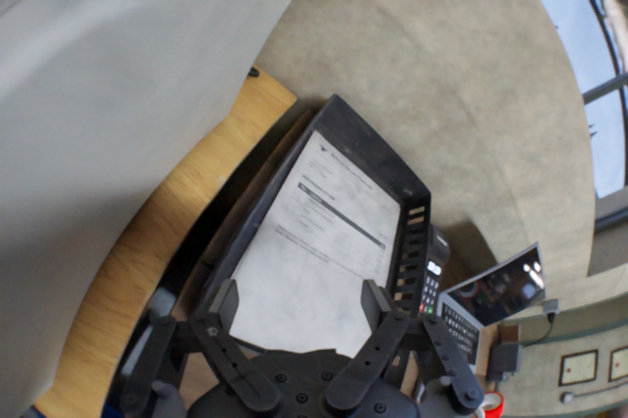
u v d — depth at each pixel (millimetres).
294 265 251
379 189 389
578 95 150
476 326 496
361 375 66
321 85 328
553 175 264
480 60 205
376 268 327
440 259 390
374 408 57
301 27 257
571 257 364
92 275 119
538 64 162
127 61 52
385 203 387
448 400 60
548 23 111
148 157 127
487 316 463
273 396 55
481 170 335
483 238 463
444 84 256
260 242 235
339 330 259
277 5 117
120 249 156
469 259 548
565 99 169
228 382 60
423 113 305
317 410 57
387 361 76
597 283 365
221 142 250
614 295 343
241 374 64
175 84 98
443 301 408
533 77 180
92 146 63
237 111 275
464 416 51
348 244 309
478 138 295
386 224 371
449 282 478
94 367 102
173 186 203
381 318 113
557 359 840
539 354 1006
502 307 429
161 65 74
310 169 309
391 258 361
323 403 60
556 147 228
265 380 61
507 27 152
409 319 102
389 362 84
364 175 376
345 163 357
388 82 288
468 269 588
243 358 72
